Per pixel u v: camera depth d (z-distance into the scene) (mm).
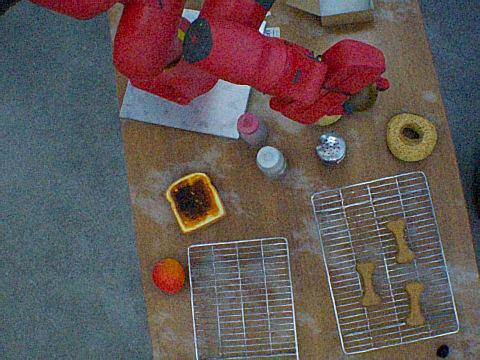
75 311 2465
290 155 1503
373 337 1411
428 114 1464
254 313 1463
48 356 2457
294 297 1453
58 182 2555
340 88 1026
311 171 1489
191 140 1548
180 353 1476
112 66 2591
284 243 1447
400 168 1457
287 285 1460
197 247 1507
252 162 1515
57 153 2575
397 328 1405
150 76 1209
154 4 1180
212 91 1541
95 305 2455
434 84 1472
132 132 1576
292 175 1495
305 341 1434
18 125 2624
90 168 2541
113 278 2459
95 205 2515
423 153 1414
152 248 1524
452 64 2366
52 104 2611
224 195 1515
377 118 1482
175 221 1525
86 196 2527
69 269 2494
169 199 1513
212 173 1527
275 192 1496
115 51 1196
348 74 996
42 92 2627
